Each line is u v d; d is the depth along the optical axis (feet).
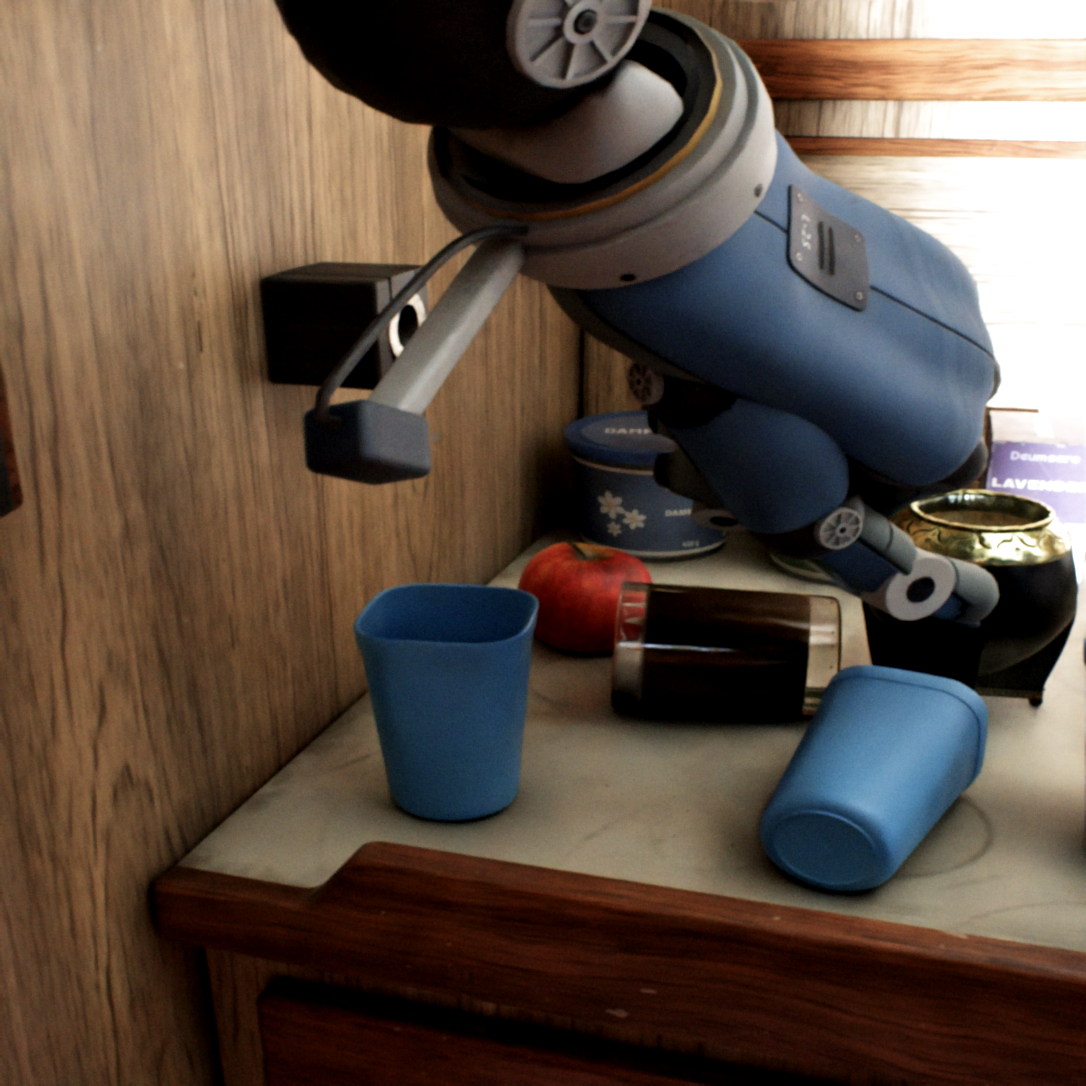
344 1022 1.798
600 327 1.332
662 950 1.543
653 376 1.415
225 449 1.796
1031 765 2.037
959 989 1.451
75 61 1.421
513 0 0.950
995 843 1.836
